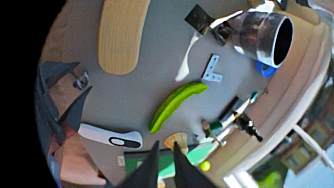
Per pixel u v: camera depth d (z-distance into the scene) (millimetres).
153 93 192
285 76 430
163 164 380
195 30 159
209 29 163
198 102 274
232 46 220
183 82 214
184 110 265
